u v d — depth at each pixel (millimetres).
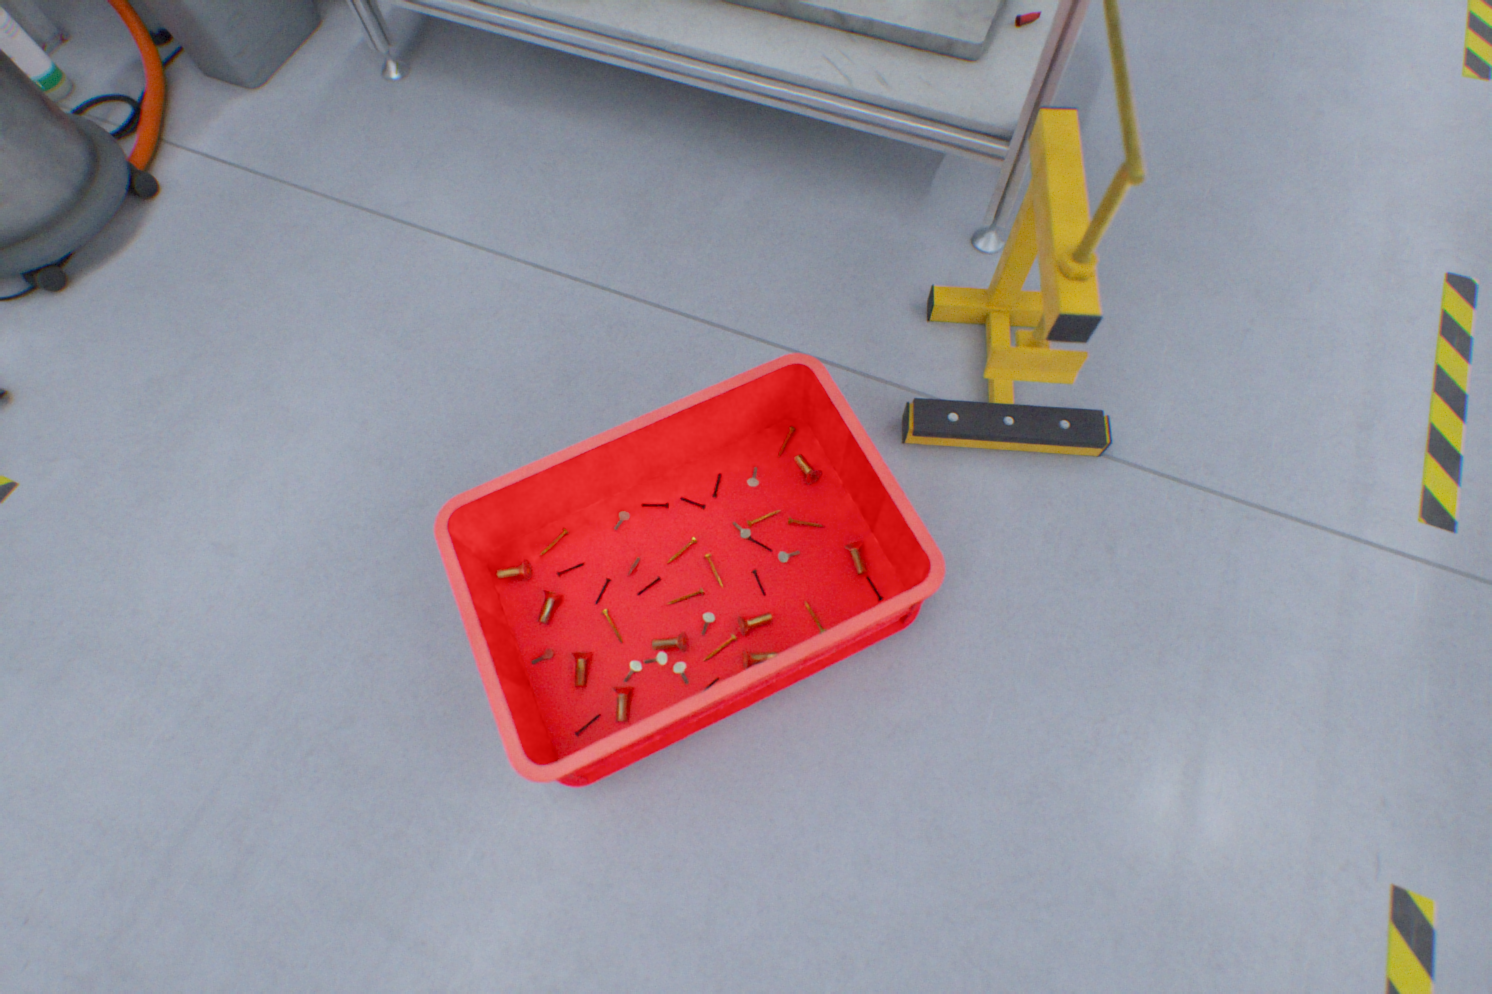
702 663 1099
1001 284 1237
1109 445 1181
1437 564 1127
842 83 1249
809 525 1181
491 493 1051
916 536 1000
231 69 1608
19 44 1554
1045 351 1047
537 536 1189
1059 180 994
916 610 1121
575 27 1367
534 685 1093
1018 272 1207
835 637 949
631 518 1196
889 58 1270
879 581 1140
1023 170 1225
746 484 1213
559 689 1090
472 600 991
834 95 1277
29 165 1309
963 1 1319
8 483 1266
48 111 1345
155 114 1589
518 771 896
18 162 1293
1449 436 1212
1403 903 951
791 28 1311
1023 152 1197
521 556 1176
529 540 1187
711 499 1205
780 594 1137
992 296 1268
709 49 1295
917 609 1121
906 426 1197
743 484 1214
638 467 1174
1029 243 1148
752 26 1316
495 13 1387
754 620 1102
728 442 1237
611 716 1072
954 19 1301
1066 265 917
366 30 1560
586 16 1343
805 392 1180
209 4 1495
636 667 1095
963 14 1305
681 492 1212
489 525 1119
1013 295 1258
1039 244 1007
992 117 1205
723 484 1215
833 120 1289
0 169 1276
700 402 1096
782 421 1258
